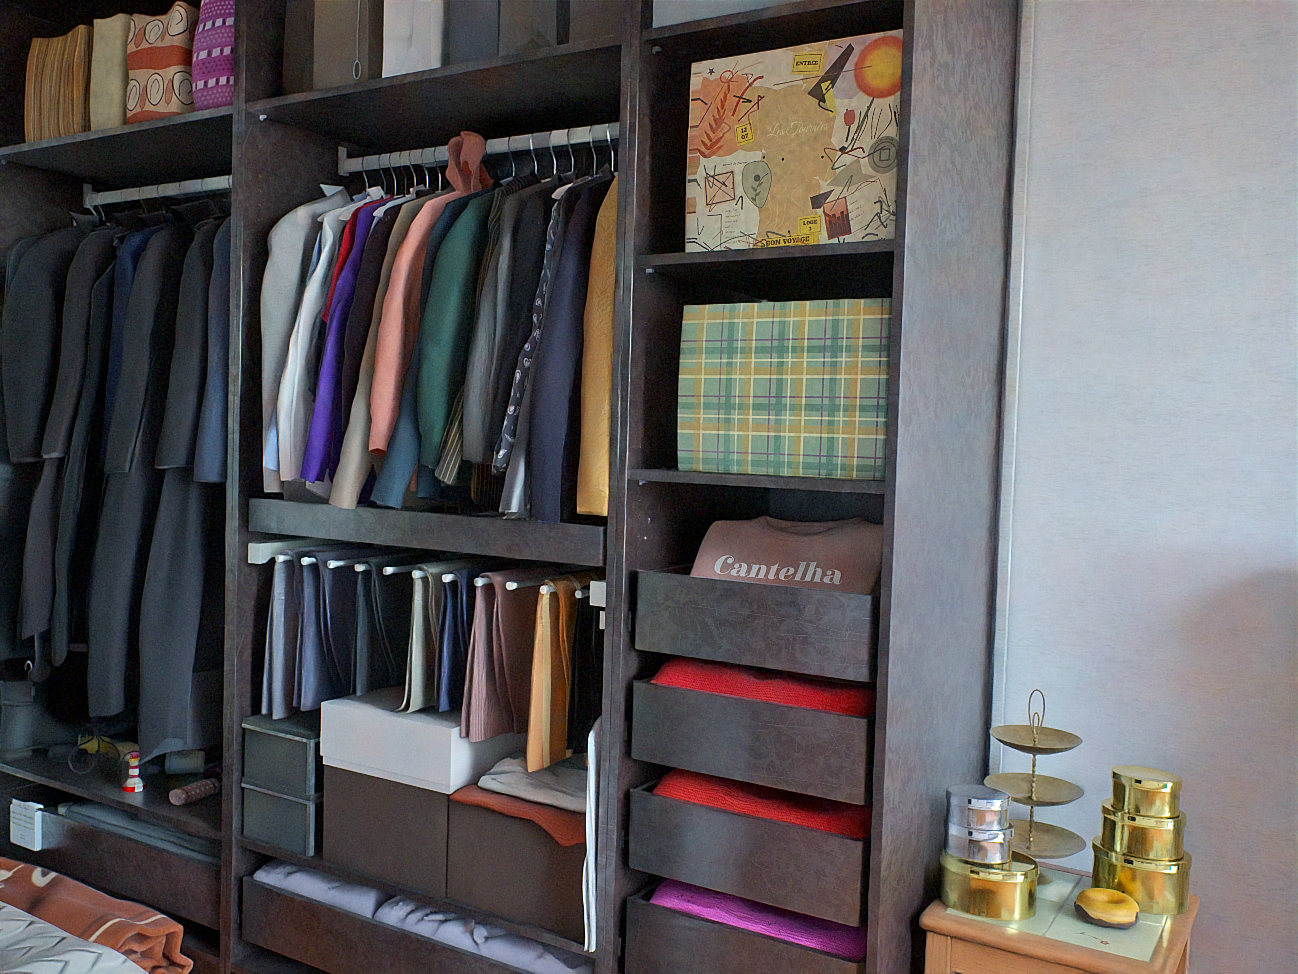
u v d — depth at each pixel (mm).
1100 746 2143
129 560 2655
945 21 1828
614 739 2010
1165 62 2063
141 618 2605
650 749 1983
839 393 1803
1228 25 2010
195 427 2592
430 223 2305
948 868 1903
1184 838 2072
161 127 2642
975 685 2162
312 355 2411
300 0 2589
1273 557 1989
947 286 1902
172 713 2566
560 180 2272
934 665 1940
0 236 3035
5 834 3025
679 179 2090
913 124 1725
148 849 2712
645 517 2046
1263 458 1994
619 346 1988
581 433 2052
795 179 1835
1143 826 1910
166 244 2722
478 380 2122
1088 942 1785
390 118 2504
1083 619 2154
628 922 2014
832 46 1802
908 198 1722
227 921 2554
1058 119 2160
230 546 2525
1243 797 2021
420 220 2300
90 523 2792
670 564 2129
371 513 2316
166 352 2721
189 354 2585
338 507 2266
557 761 2199
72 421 2824
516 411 2087
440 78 2207
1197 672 2055
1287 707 1983
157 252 2709
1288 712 1982
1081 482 2151
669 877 1969
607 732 2017
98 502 2804
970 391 2043
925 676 1902
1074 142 2146
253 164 2502
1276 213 1977
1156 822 1902
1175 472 2068
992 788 1954
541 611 2139
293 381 2407
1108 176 2116
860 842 1790
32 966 1732
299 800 2446
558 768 2226
